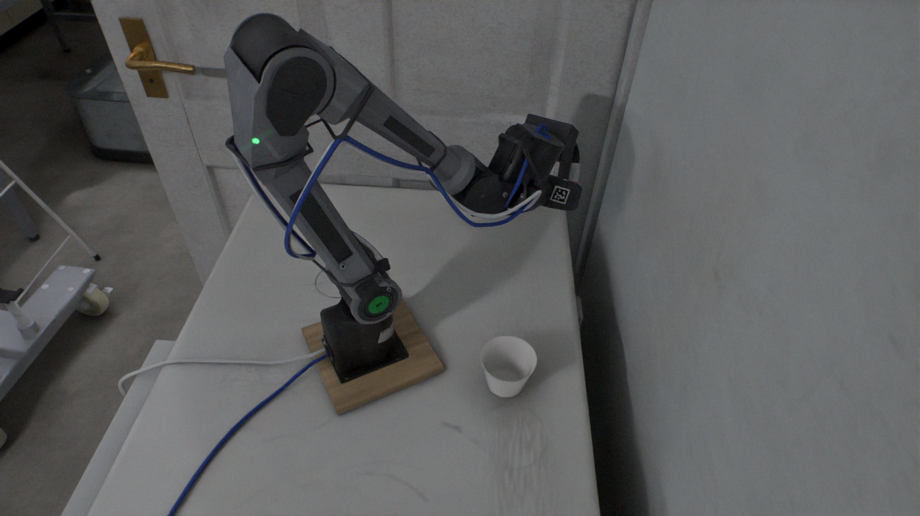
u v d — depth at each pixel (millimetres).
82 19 3124
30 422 1628
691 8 693
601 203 1124
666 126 761
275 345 793
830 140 402
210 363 768
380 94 527
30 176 2438
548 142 682
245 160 502
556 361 789
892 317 332
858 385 357
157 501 635
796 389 424
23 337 1587
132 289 2001
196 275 2059
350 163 1178
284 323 821
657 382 732
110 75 2468
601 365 1039
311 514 631
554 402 743
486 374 713
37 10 3413
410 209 1012
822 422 391
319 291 867
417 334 798
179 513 627
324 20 989
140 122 1145
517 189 720
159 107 1119
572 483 667
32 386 1711
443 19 966
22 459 1549
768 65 496
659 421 715
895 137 338
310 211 556
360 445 692
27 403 1670
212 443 687
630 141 937
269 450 683
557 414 731
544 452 693
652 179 807
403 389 750
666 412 693
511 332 823
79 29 3493
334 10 966
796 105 448
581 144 1107
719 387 553
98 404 1677
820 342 399
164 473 658
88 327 1876
